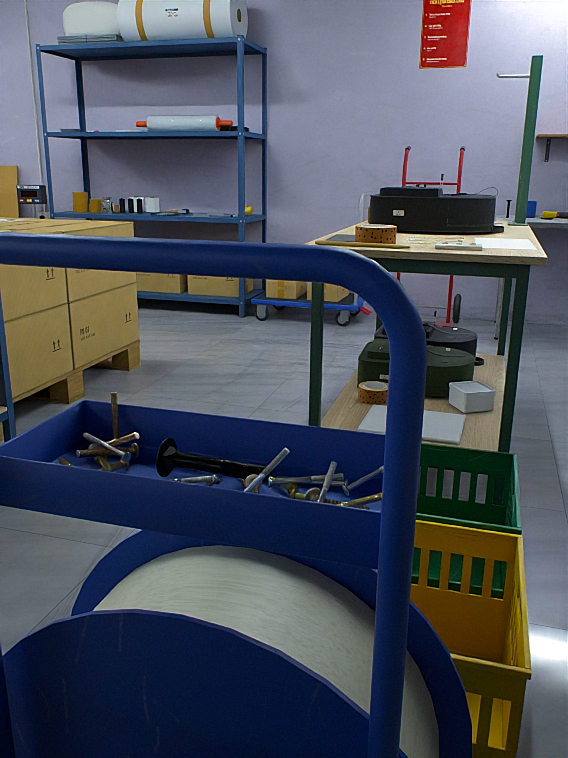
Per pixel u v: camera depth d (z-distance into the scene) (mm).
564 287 4572
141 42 4440
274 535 541
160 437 733
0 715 663
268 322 4623
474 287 4740
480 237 2116
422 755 694
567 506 2118
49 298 2781
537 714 1304
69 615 1577
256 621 673
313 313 1885
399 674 516
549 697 1346
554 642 1504
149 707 649
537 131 4364
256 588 722
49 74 5214
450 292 4548
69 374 2964
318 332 1896
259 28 4681
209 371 3489
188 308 5057
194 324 4539
